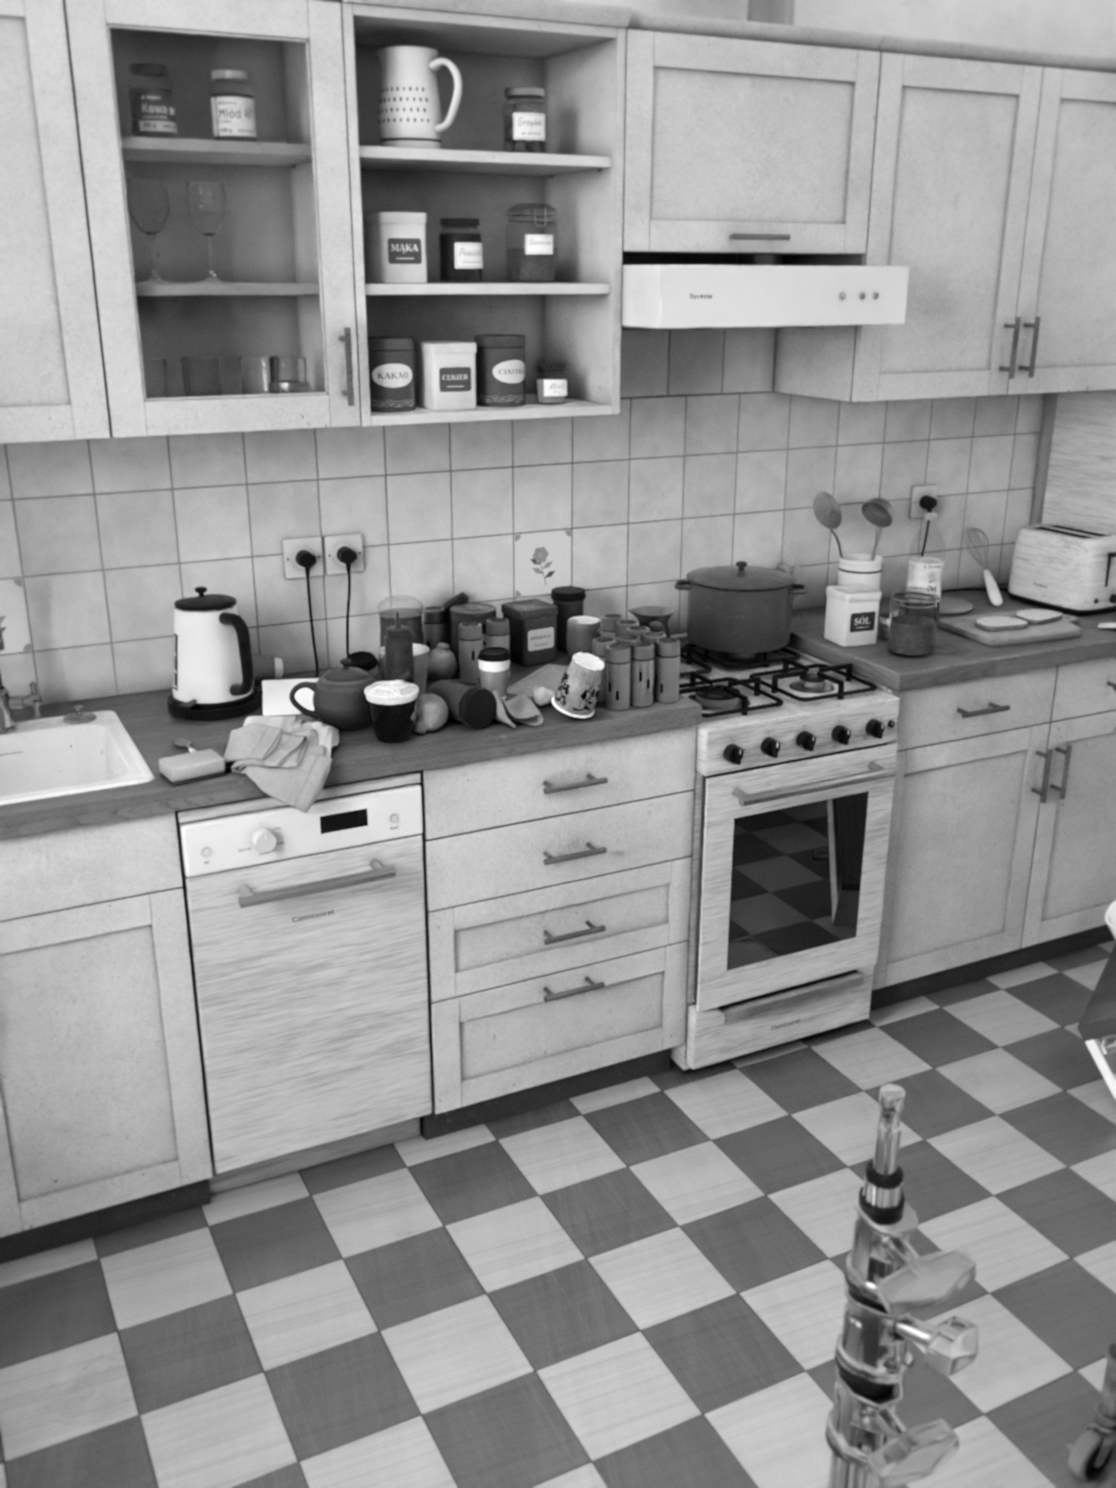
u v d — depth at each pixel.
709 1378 2.223
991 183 2.987
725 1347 2.287
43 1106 2.359
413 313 2.796
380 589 2.953
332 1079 2.602
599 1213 2.611
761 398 3.246
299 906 2.455
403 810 2.488
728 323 2.619
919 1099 2.974
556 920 2.741
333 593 2.907
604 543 3.172
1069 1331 2.324
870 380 2.992
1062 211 3.100
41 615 2.648
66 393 2.264
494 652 2.685
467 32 2.445
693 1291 2.412
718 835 2.804
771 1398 2.184
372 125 2.646
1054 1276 2.451
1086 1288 2.422
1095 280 3.208
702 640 3.137
